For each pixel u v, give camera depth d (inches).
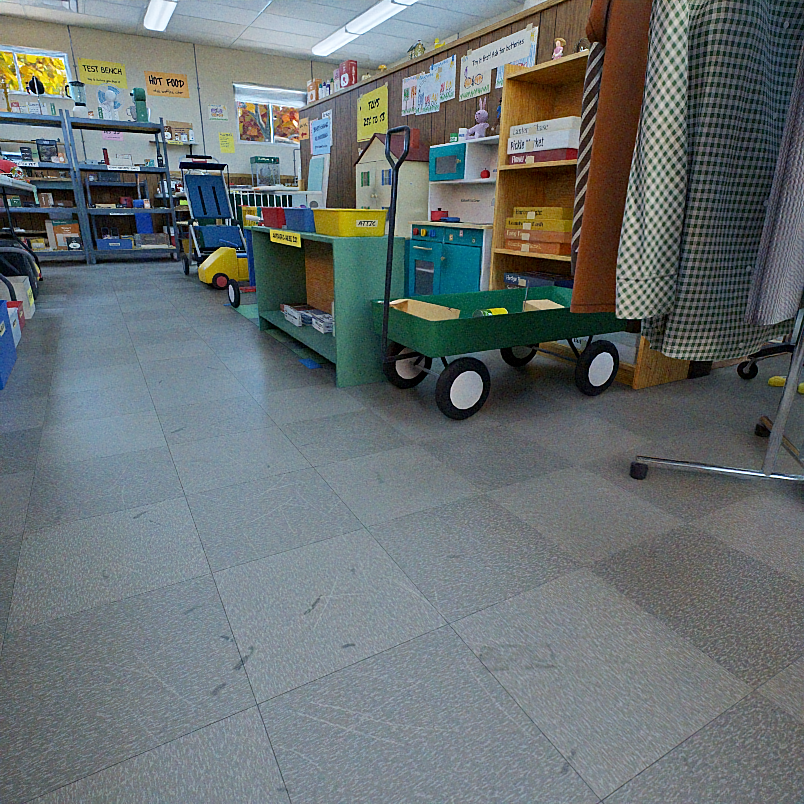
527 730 26.52
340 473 51.67
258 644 31.47
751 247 35.59
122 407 67.50
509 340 64.23
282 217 93.37
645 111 30.47
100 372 81.22
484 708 27.65
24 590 35.56
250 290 130.93
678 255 33.26
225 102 314.03
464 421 64.63
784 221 25.59
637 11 35.09
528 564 38.87
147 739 25.81
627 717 27.27
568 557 39.71
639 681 29.36
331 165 185.44
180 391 73.53
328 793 23.55
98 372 81.21
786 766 24.98
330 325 90.33
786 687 29.12
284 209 88.97
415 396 72.90
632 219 32.62
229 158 324.18
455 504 46.57
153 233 301.90
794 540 42.16
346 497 47.44
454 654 30.96
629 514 45.43
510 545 41.03
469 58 114.29
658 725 26.87
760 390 77.35
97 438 58.55
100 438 58.56
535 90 93.36
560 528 43.30
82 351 92.46
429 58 126.93
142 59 288.68
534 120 95.15
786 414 46.05
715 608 34.83
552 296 85.54
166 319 118.79
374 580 36.98
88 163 214.62
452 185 125.57
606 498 47.89
